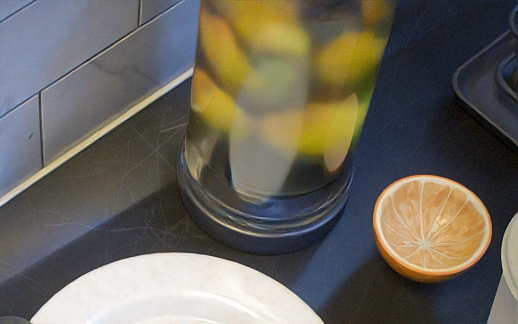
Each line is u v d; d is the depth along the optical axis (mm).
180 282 774
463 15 914
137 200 823
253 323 766
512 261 648
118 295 768
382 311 791
